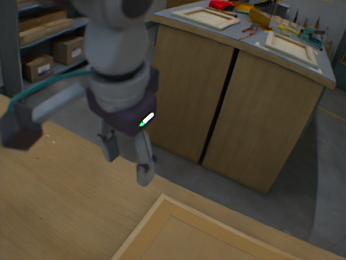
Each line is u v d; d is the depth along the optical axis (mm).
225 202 1667
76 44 2413
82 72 177
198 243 400
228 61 1417
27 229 371
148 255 371
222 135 1678
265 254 397
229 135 1656
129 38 160
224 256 387
